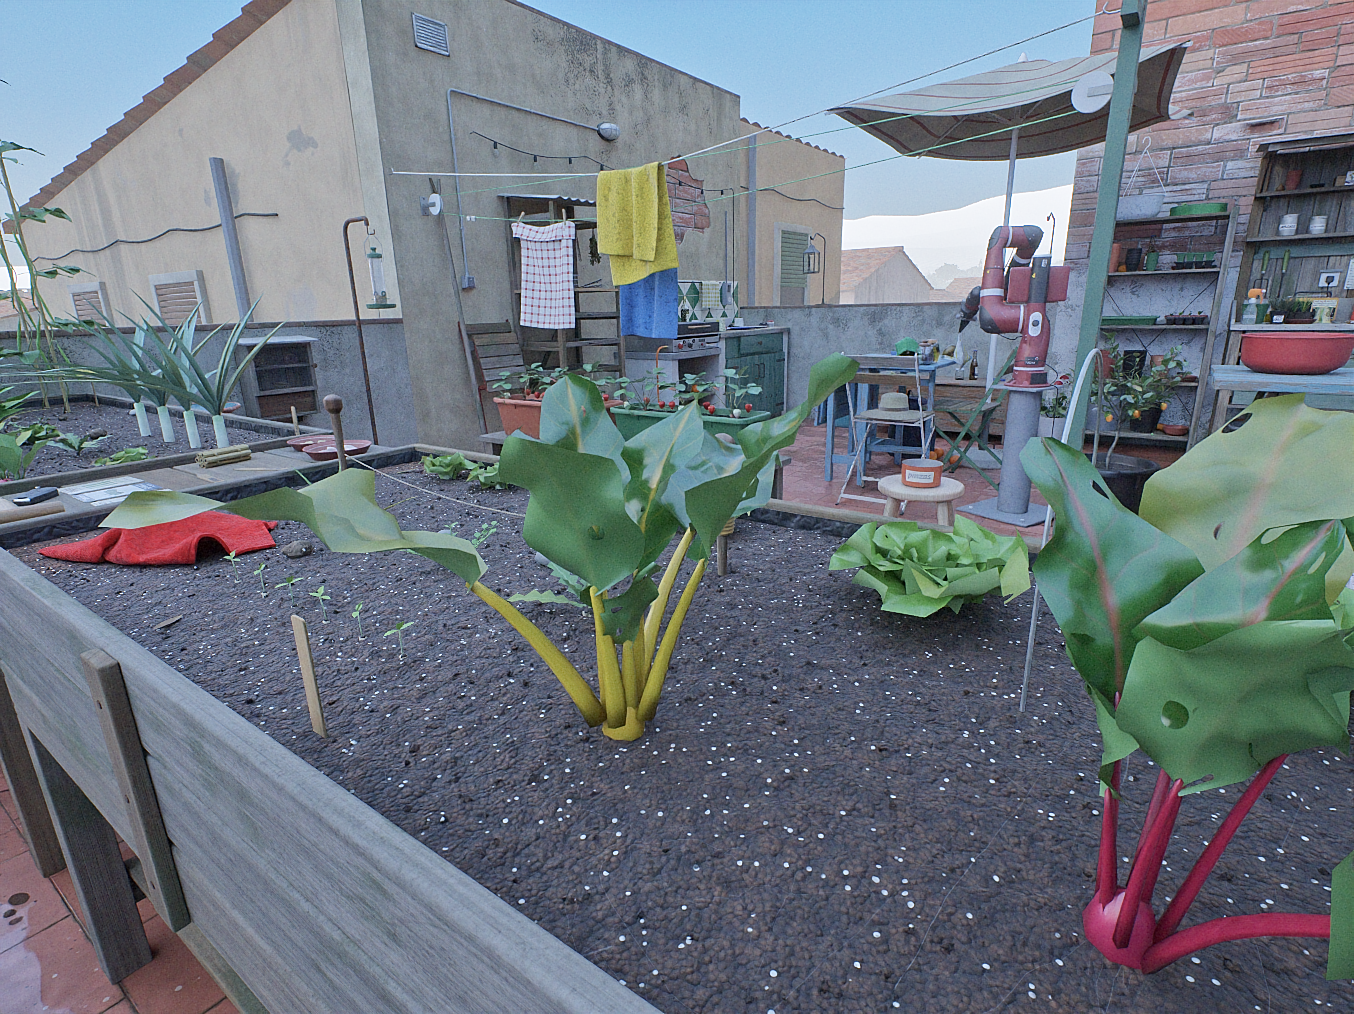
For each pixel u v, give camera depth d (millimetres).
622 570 476
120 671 607
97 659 608
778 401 6556
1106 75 2028
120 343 2921
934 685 589
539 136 4537
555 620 729
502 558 915
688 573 857
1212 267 4564
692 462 699
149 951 1208
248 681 625
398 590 819
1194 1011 316
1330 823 428
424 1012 395
